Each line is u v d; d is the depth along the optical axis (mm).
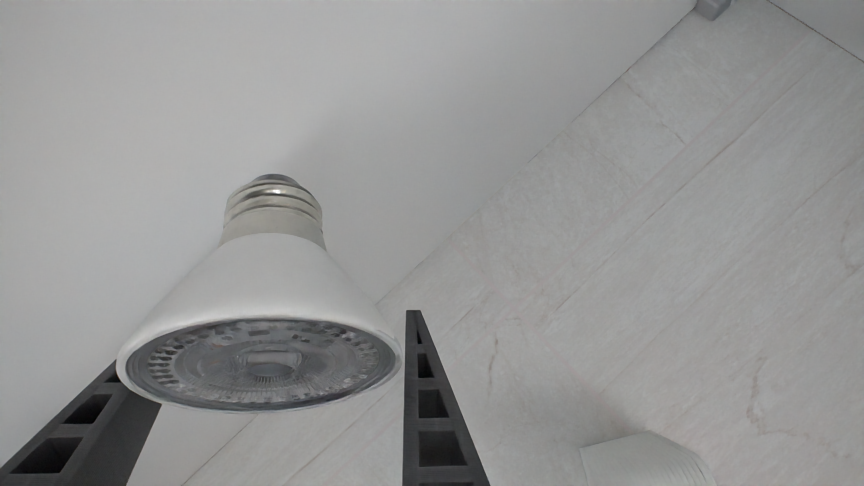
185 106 159
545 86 322
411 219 330
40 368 198
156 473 349
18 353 185
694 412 333
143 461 321
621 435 339
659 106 387
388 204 295
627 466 226
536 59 288
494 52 254
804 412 319
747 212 355
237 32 152
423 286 394
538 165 397
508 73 279
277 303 98
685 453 220
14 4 111
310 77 185
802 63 370
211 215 202
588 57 333
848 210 341
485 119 299
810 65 369
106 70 134
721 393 332
